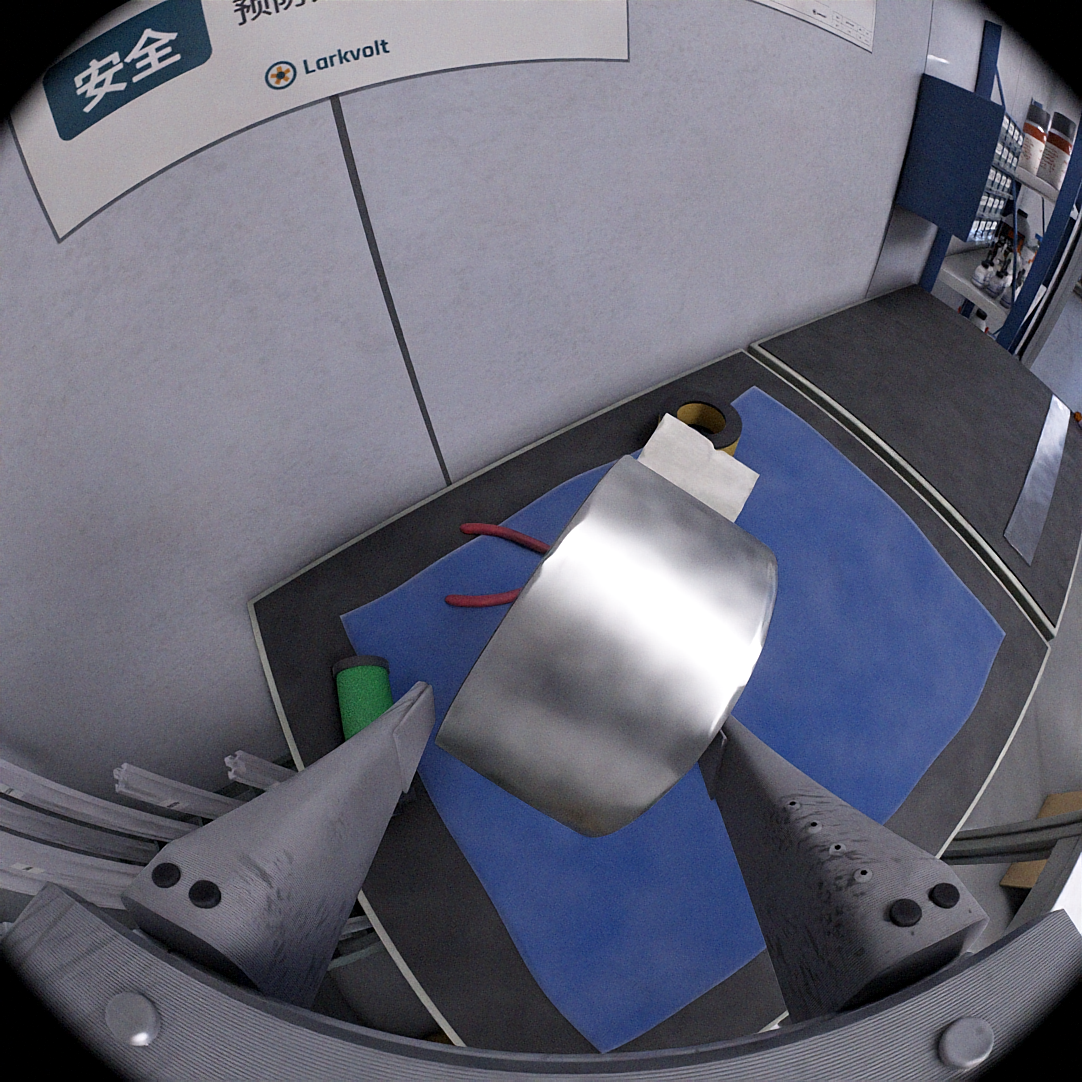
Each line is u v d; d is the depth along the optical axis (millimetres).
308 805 58
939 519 428
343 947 779
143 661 383
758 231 454
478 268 332
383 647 391
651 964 239
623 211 355
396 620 405
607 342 473
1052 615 340
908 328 660
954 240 785
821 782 301
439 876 286
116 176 126
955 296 1104
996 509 429
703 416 498
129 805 529
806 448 491
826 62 273
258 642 402
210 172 167
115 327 191
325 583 431
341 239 254
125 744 438
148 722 445
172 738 497
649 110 278
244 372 280
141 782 354
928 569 394
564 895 275
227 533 364
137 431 248
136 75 86
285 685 374
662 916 260
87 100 76
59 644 289
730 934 244
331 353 315
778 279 544
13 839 166
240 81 132
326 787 64
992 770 273
